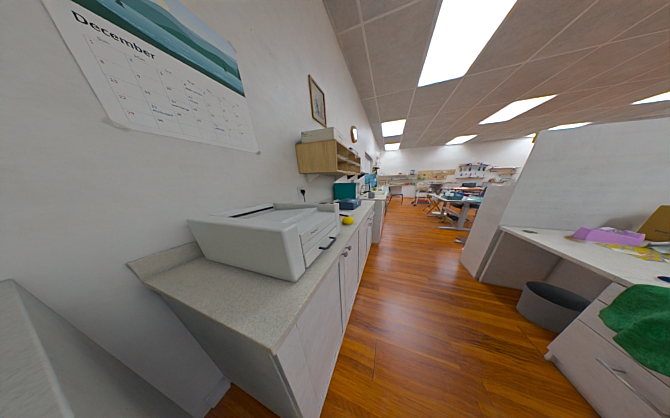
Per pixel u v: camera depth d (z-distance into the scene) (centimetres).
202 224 38.2
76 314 30.3
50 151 26.5
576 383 61.0
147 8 34.8
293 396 32.4
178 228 44.0
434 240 208.3
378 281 128.0
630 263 57.7
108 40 30.6
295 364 31.2
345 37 133.5
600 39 142.4
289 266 32.5
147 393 29.5
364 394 60.9
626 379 46.9
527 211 98.3
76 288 30.1
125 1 32.0
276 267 34.3
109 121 31.7
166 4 37.5
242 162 60.8
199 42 44.2
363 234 111.3
